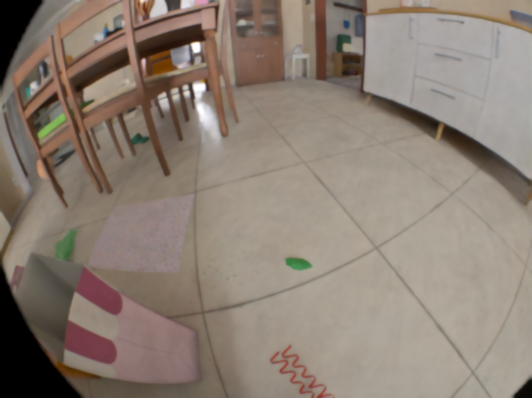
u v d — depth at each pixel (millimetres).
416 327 250
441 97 805
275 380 196
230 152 871
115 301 109
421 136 1001
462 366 129
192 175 726
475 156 811
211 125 1222
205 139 1025
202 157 848
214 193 630
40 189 635
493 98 502
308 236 482
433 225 469
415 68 897
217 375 189
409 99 1034
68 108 359
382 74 1169
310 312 317
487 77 490
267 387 182
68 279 101
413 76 933
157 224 500
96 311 74
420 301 298
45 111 966
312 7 2180
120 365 57
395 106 1558
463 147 902
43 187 666
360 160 777
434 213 507
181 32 885
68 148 1550
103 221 479
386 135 993
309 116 1250
